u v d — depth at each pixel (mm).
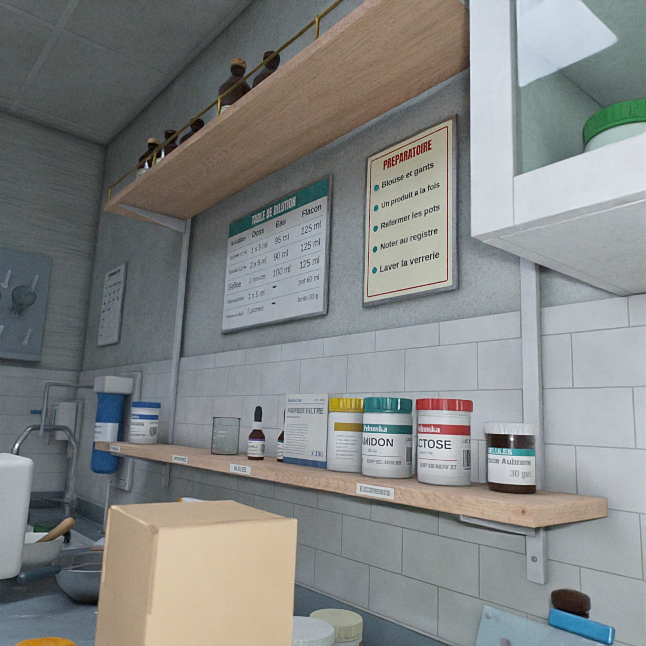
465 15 841
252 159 1332
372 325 1091
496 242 544
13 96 2248
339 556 1053
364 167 1176
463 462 767
